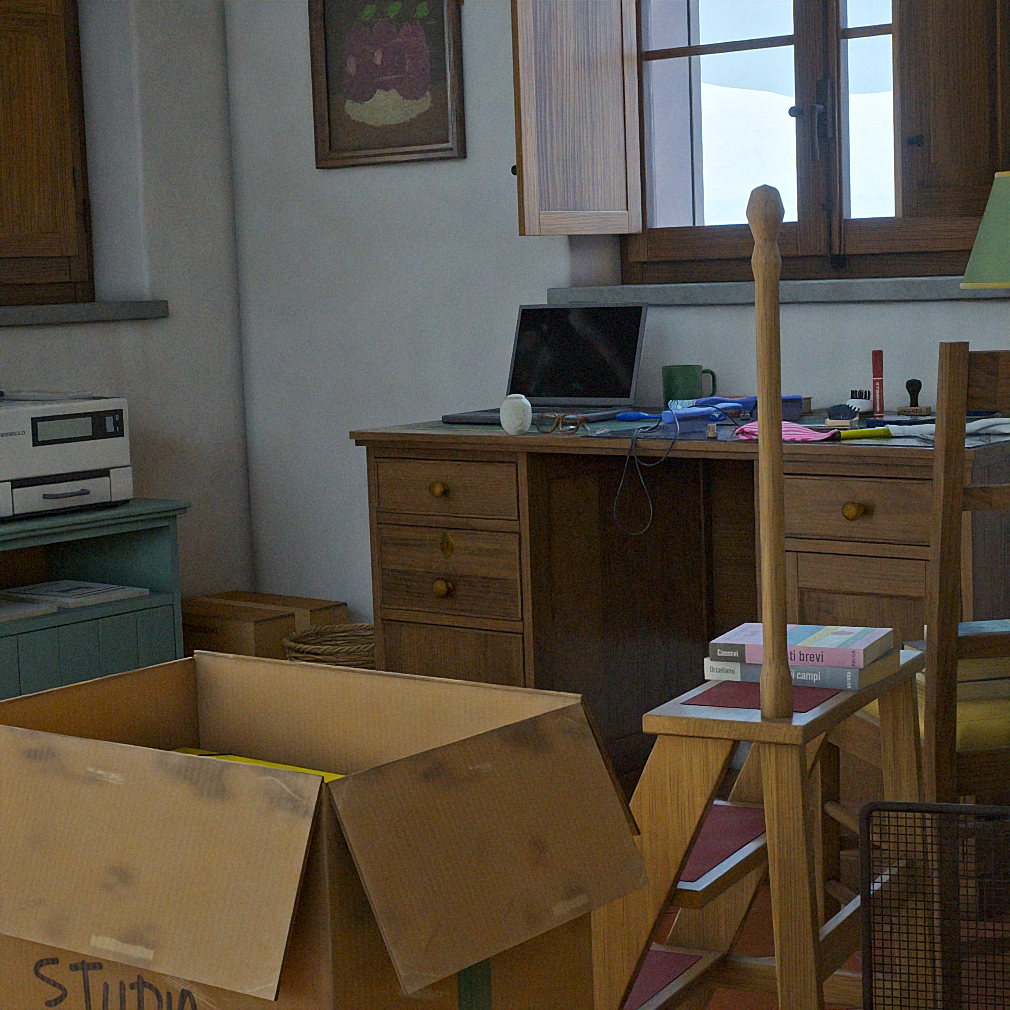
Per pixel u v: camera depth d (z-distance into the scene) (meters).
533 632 3.998
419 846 1.693
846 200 4.429
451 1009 1.781
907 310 4.174
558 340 4.431
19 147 4.993
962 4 3.971
